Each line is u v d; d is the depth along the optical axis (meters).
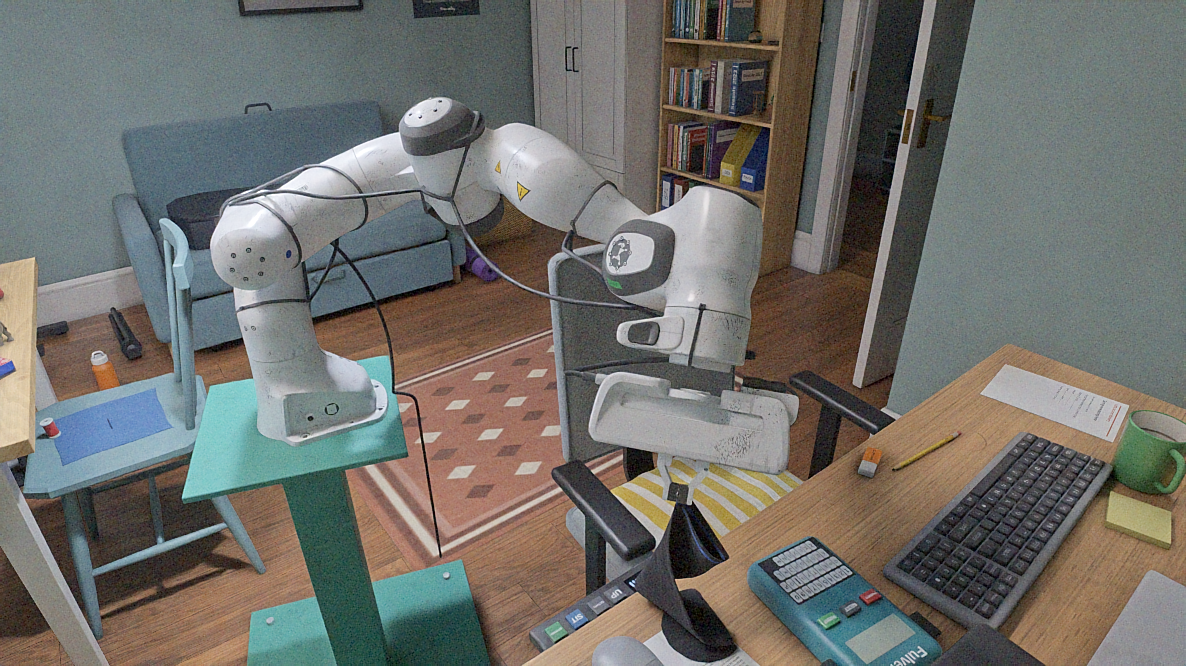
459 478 2.107
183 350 1.488
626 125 3.690
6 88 2.716
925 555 0.816
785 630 0.742
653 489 1.241
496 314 3.172
